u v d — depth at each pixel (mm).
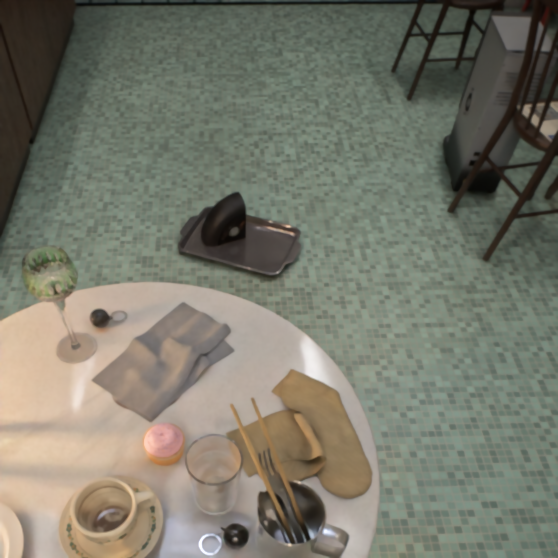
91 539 671
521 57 1972
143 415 847
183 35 3396
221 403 864
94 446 817
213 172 2535
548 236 2272
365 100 2929
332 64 3173
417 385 1820
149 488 752
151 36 3386
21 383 886
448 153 2546
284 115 2836
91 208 2375
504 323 1985
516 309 2026
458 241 2252
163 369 896
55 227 2298
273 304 2038
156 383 879
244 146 2664
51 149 2645
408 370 1857
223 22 3511
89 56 3225
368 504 764
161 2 3687
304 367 906
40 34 2725
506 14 2158
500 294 2072
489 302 2047
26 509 759
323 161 2590
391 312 2016
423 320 1993
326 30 3444
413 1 3708
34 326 958
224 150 2643
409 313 2013
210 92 2976
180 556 720
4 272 2136
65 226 2303
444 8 2597
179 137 2710
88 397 870
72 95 2953
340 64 3173
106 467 797
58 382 887
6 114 2267
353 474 788
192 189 2458
